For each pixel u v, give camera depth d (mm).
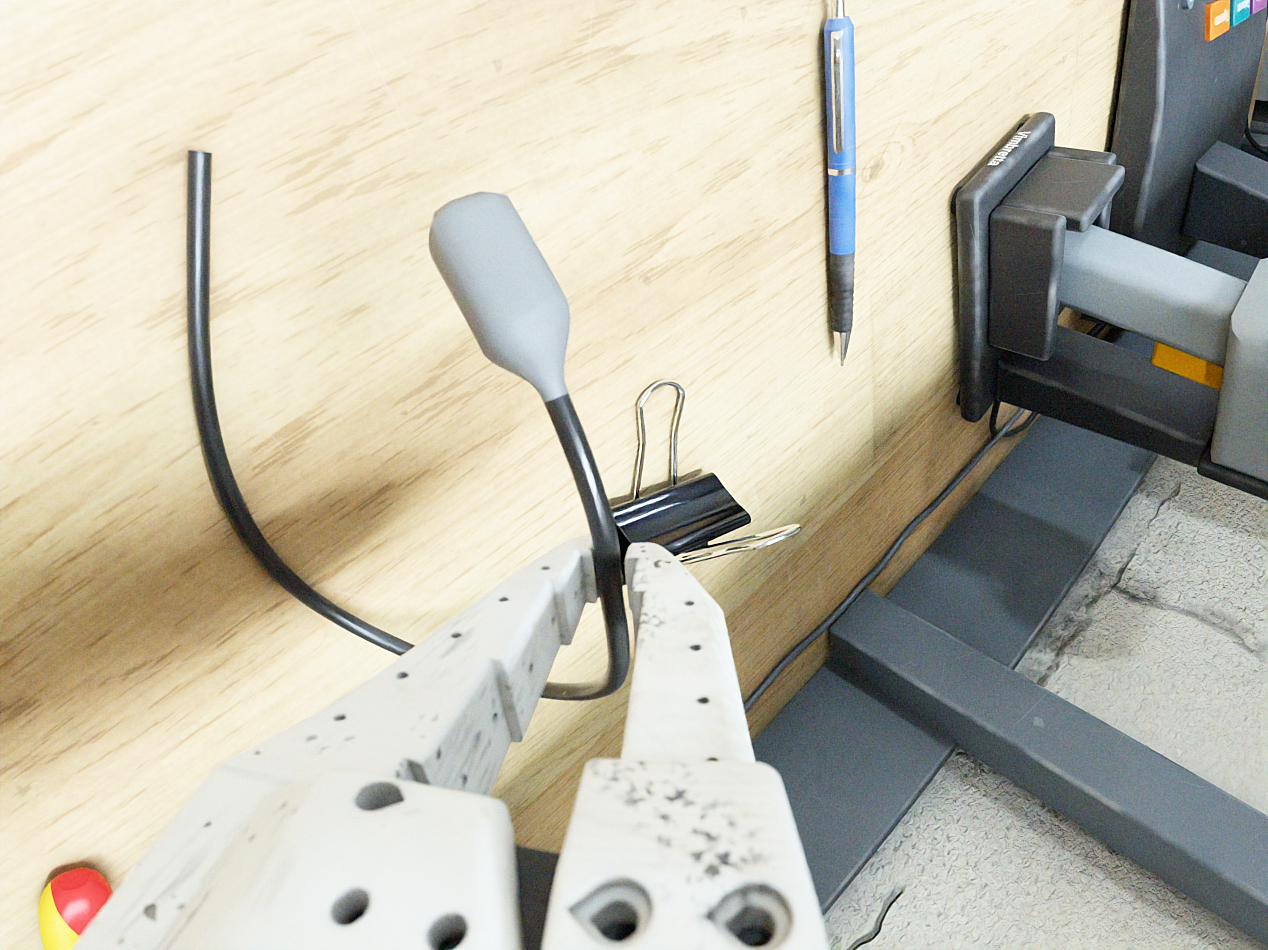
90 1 103
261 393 150
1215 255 626
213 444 143
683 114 194
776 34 204
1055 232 288
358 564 184
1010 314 337
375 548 186
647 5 172
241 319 141
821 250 262
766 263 244
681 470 258
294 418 158
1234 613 389
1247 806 275
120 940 54
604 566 117
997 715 342
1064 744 322
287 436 158
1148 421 332
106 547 140
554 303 104
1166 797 290
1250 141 682
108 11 105
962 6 260
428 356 174
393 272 159
